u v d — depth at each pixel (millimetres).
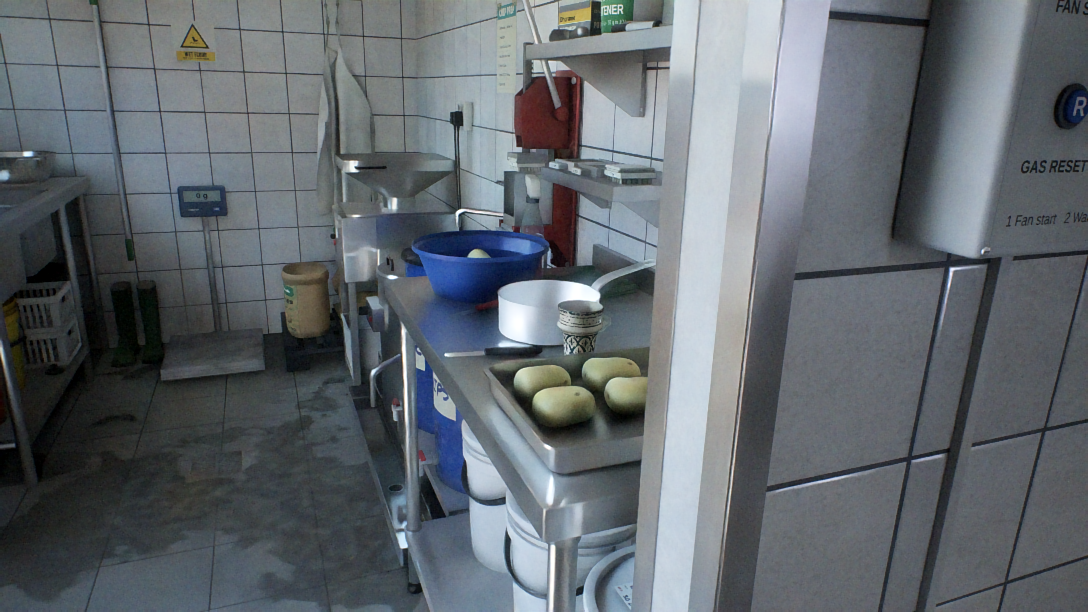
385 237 3115
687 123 642
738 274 592
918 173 588
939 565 768
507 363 1126
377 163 3015
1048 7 501
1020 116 521
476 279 1557
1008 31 509
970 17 535
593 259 1979
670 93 664
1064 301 739
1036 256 706
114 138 3457
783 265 583
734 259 595
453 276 1563
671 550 742
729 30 579
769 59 534
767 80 538
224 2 3529
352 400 3057
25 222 2505
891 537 743
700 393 665
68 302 3131
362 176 3029
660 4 1440
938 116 567
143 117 3538
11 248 2551
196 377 3401
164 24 3463
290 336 3637
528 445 961
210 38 3547
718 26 592
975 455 758
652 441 754
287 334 3665
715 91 604
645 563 794
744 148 571
